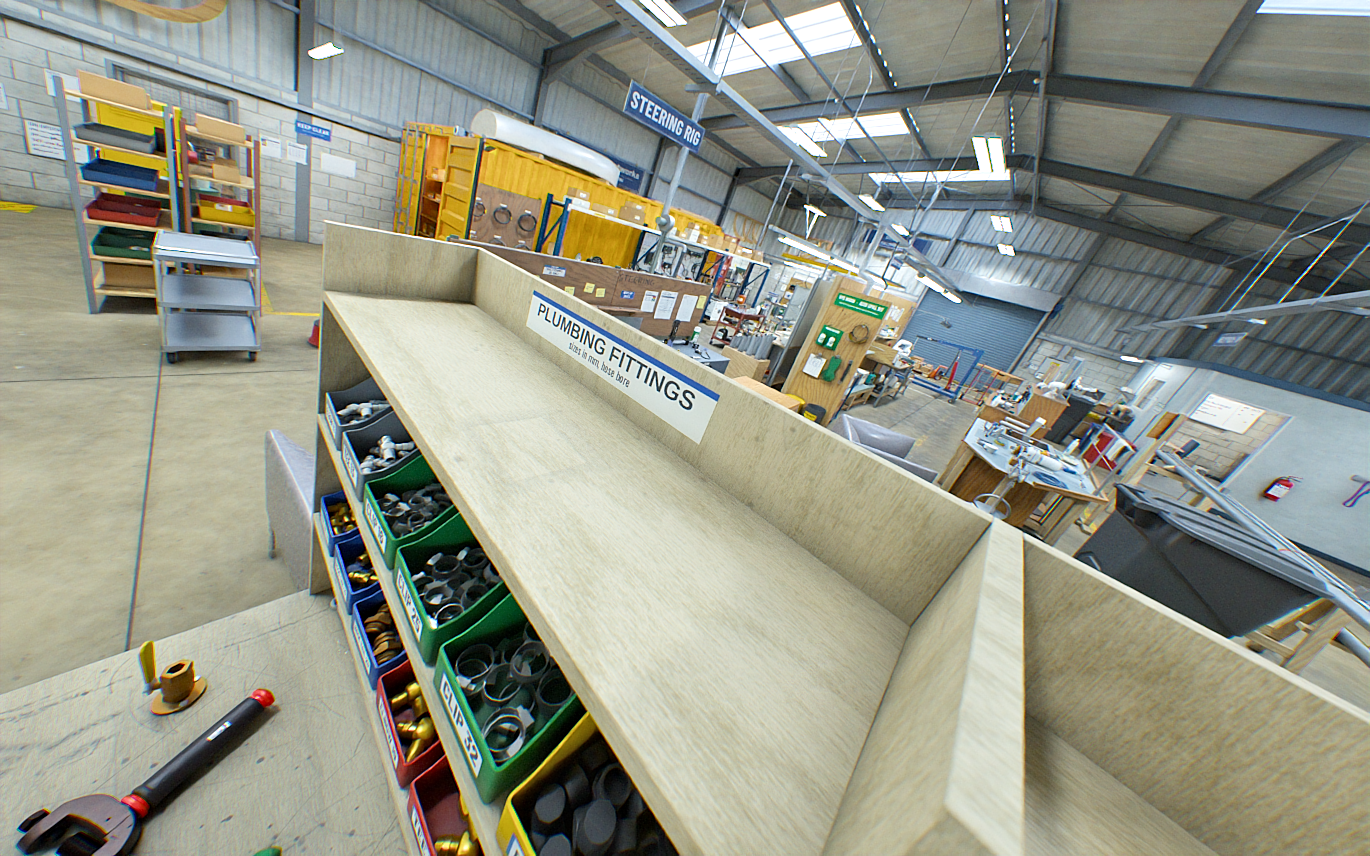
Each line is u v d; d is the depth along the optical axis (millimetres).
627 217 6941
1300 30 3920
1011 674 153
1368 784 186
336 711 696
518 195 5997
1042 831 202
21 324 2672
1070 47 5393
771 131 2874
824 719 224
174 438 2144
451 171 5212
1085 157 7970
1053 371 6340
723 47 7025
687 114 10055
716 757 193
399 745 471
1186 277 9511
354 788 618
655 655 232
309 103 5912
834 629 285
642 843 310
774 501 379
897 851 115
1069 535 4164
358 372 721
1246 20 3843
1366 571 5635
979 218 11993
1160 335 9804
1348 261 7637
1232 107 4759
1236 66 4592
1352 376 8184
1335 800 192
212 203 3453
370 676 552
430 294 742
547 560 272
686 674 226
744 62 7368
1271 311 3731
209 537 1709
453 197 5108
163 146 3147
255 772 606
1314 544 5899
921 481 304
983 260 11992
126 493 1788
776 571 323
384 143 6692
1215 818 216
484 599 410
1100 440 7337
